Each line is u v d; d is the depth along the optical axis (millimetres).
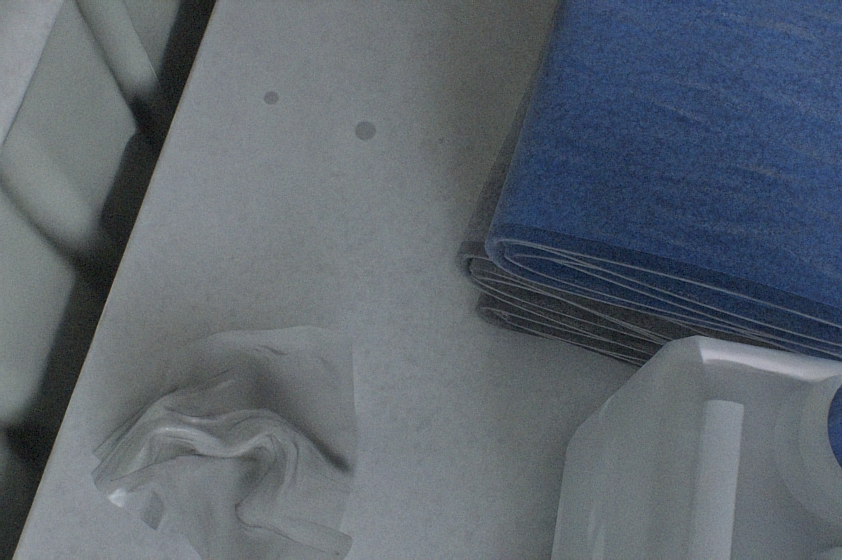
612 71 501
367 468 590
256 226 632
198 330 612
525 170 488
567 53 504
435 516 584
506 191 490
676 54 505
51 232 635
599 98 497
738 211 481
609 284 502
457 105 659
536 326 586
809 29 511
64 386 688
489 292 565
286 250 628
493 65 668
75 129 602
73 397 599
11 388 610
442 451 594
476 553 578
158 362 606
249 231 631
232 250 627
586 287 503
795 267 474
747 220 480
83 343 703
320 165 645
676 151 490
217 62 664
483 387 606
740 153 490
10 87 406
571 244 474
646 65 503
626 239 475
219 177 641
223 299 618
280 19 674
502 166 548
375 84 662
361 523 581
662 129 493
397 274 625
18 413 651
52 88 559
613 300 513
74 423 594
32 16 413
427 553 577
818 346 483
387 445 595
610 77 500
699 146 491
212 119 652
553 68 504
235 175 641
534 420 601
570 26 510
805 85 501
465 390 605
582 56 503
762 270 473
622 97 497
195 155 645
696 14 511
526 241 477
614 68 502
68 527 577
